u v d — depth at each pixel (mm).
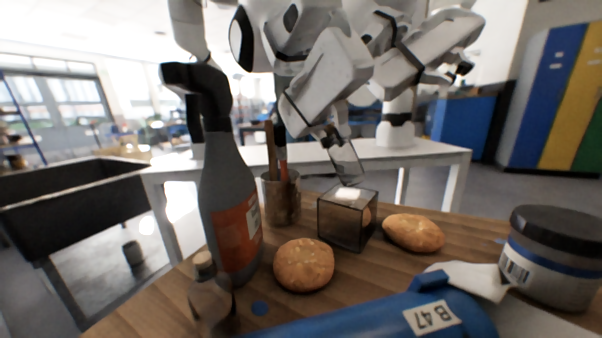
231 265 241
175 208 2475
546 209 225
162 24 4679
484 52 3791
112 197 965
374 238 334
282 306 230
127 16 4201
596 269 184
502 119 2997
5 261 1715
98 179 1555
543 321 180
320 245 294
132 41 5592
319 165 721
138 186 1059
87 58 6101
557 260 194
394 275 261
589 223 197
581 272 187
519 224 217
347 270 274
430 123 5320
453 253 291
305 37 269
